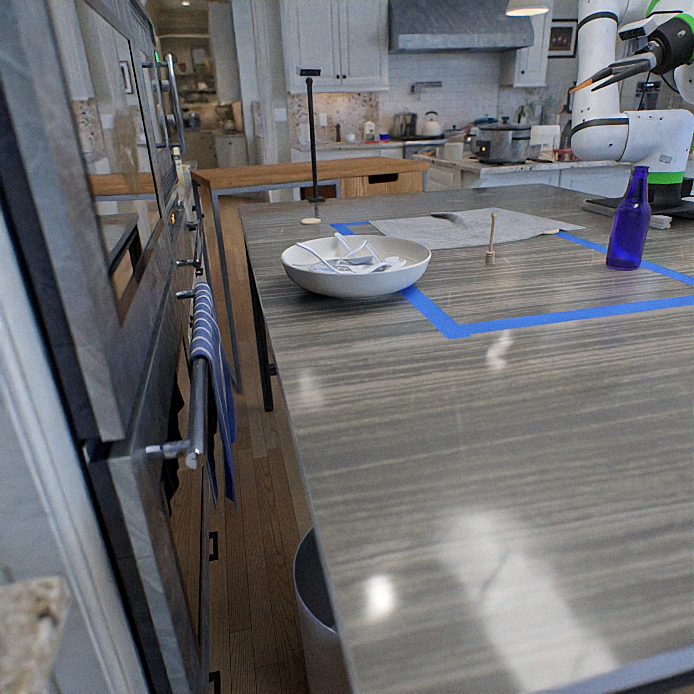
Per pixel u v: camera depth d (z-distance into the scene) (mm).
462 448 527
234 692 1194
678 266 1066
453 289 982
